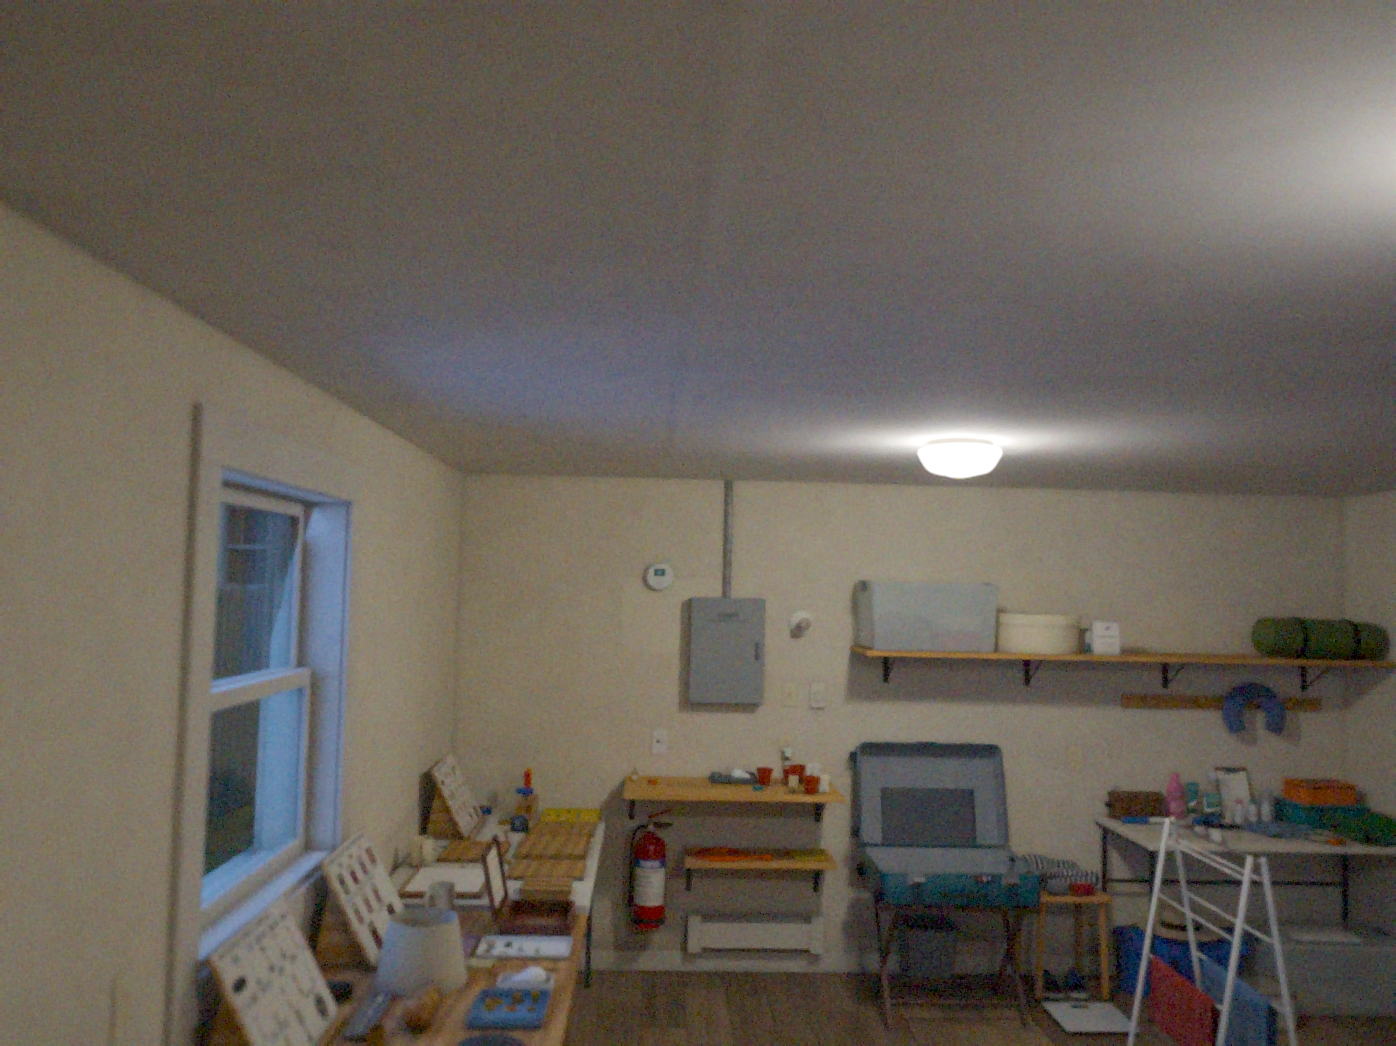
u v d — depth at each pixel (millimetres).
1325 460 4009
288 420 2756
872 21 987
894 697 5287
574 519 5269
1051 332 2146
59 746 1723
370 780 3667
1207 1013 3401
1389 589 5068
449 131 1252
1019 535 5352
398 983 2778
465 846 4282
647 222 1550
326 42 1050
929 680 5298
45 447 1661
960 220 1511
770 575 5293
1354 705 5298
